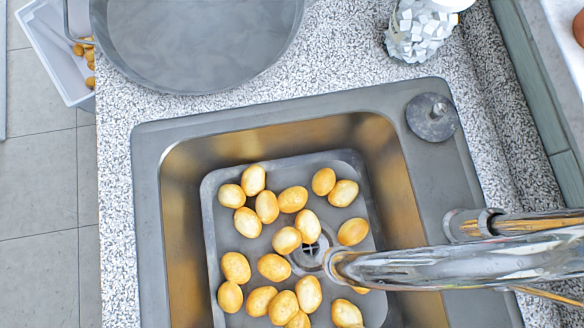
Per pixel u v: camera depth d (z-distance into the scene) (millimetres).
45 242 1308
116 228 442
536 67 413
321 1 530
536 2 363
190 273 505
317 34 515
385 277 174
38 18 1303
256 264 601
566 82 343
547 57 361
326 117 483
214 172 622
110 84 494
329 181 591
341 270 209
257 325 576
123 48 507
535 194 421
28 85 1475
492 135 475
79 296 1260
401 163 477
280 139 536
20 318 1240
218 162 593
